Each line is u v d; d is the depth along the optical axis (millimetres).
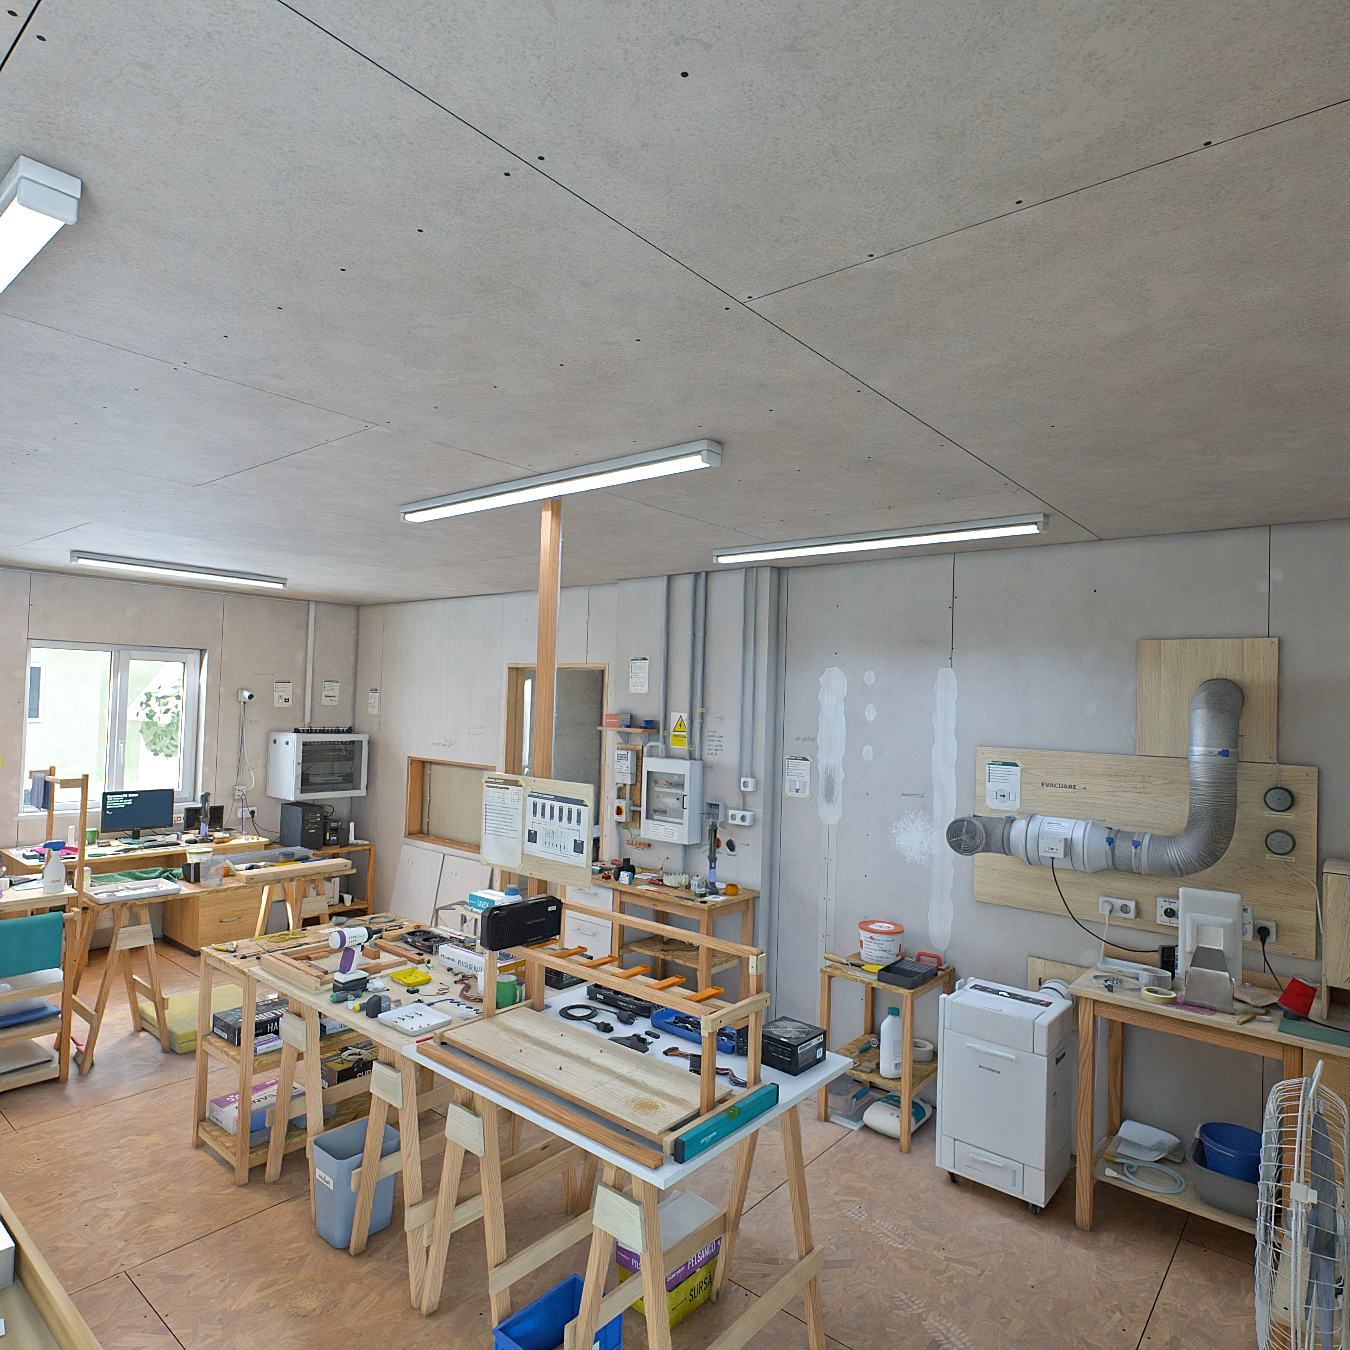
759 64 959
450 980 3045
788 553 3772
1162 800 3336
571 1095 2119
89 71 1004
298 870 4647
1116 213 1223
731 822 4501
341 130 1095
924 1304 2608
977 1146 3166
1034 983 3617
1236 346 1648
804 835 4382
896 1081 3564
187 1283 2597
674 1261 2395
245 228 1337
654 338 1696
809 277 1434
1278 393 1879
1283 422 2062
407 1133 2594
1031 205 1210
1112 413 2037
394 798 6803
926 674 3996
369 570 5108
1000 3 866
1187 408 1988
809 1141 3558
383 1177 2806
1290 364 1724
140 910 4078
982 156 1106
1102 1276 2764
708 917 4131
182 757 6308
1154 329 1587
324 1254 2750
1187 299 1468
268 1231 2857
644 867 4940
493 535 3855
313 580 5665
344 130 1095
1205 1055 3226
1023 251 1332
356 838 7142
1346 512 2930
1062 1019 3165
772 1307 2228
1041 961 3602
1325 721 3036
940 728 3941
